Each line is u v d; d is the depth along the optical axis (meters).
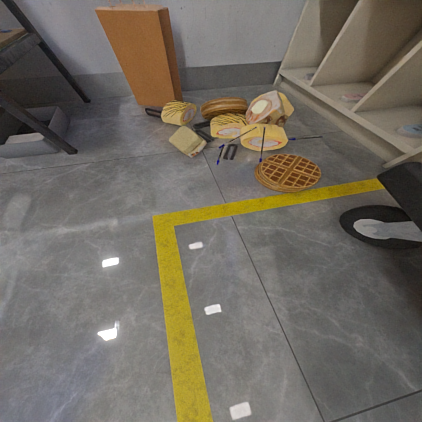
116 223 0.342
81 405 0.197
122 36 0.439
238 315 0.250
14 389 0.205
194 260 0.298
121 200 0.377
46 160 0.459
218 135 0.505
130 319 0.247
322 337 0.234
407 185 0.178
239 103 0.438
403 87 0.417
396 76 0.380
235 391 0.204
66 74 0.559
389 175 0.196
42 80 0.592
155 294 0.266
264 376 0.212
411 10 0.421
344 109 0.494
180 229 0.334
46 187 0.400
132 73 0.533
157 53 0.464
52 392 0.204
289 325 0.242
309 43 0.616
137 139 0.517
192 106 0.550
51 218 0.349
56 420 0.191
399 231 0.234
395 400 0.200
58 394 0.203
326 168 0.439
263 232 0.330
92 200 0.377
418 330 0.239
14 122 0.526
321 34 0.595
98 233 0.329
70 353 0.225
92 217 0.351
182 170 0.435
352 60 0.521
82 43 0.519
